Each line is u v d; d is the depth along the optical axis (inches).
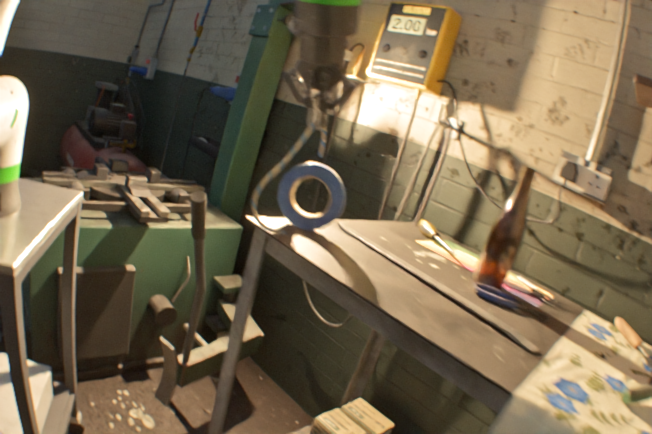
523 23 39.38
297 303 64.26
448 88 46.65
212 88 68.51
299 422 60.29
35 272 42.19
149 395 54.69
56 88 105.93
